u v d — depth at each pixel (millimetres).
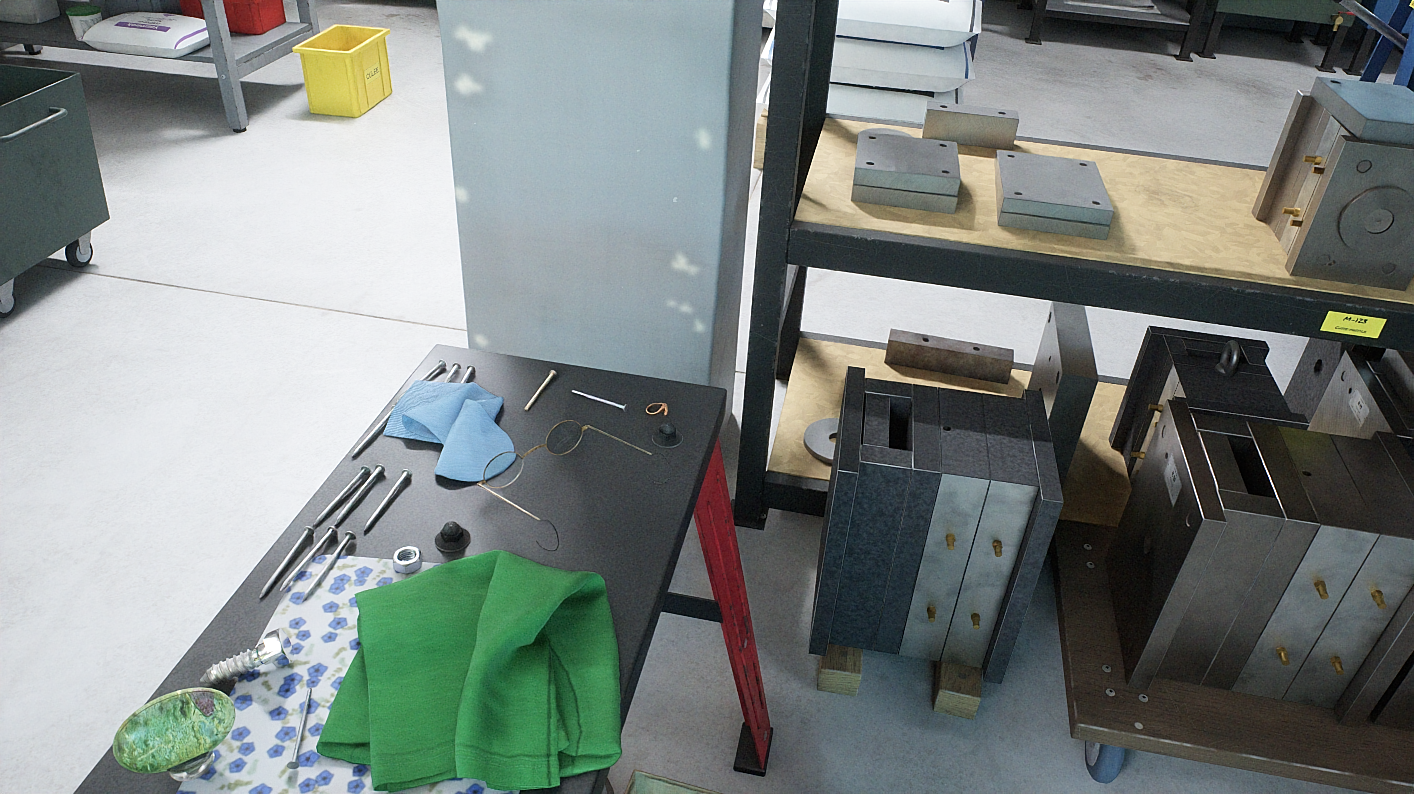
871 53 2830
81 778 1272
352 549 804
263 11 3245
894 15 2739
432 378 1009
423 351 2139
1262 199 1501
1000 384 1958
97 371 2020
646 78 1379
